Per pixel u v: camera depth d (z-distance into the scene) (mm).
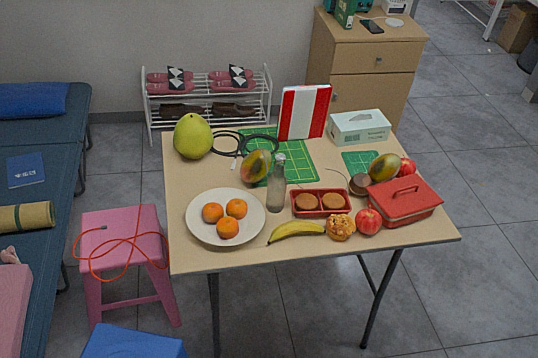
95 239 1572
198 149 1398
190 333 1786
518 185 2569
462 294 2001
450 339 1837
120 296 1887
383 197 1292
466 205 2422
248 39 2535
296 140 1563
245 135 1565
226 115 2860
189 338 1770
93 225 1618
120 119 2746
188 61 2564
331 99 2423
